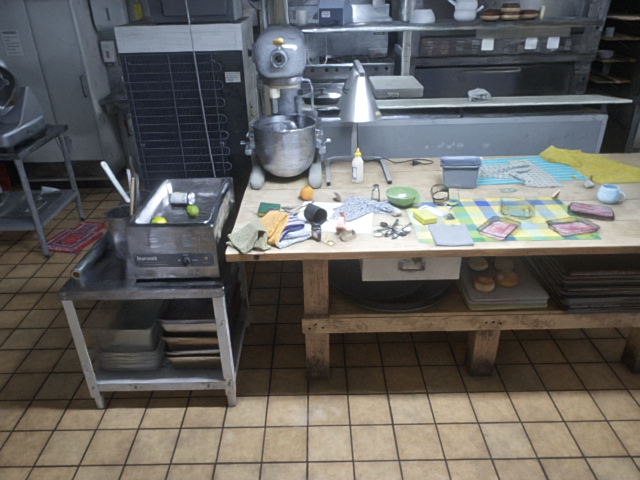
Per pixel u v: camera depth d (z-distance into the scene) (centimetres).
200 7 293.9
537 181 271.9
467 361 268.1
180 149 330.4
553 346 285.2
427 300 242.0
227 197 243.3
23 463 224.4
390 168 297.7
